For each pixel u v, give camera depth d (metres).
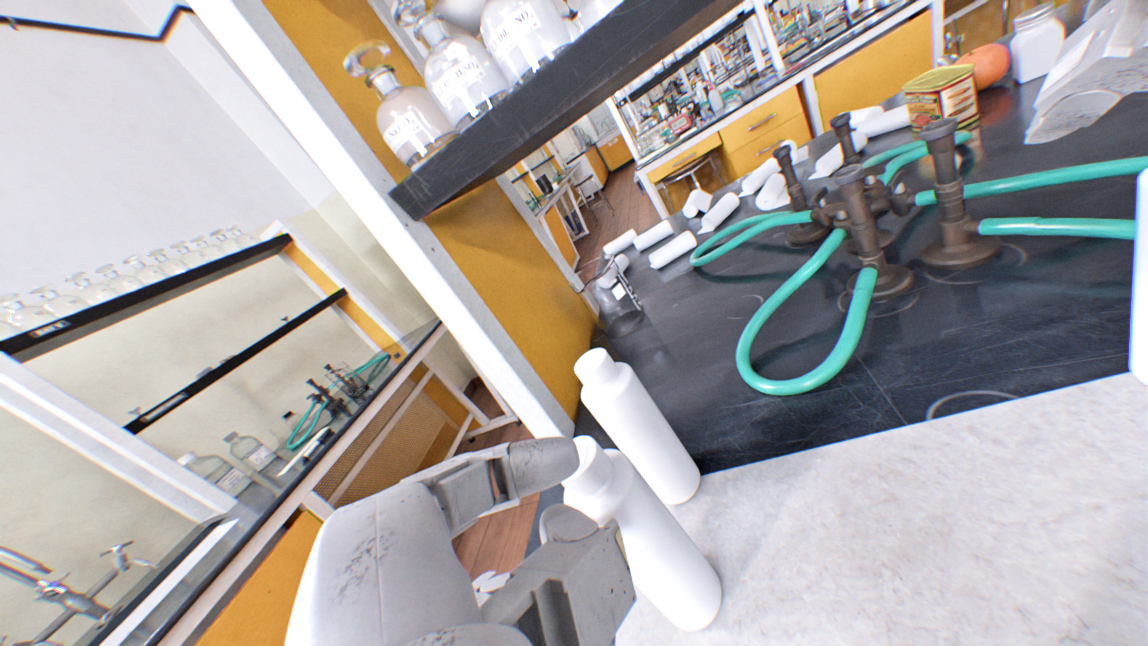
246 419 1.657
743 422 0.373
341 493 1.422
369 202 0.379
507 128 0.338
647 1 0.277
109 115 1.679
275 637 0.911
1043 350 0.278
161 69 1.946
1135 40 0.117
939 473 0.253
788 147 0.521
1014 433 0.248
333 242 2.414
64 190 1.460
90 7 1.786
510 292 0.533
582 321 0.724
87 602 0.941
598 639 0.105
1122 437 0.219
